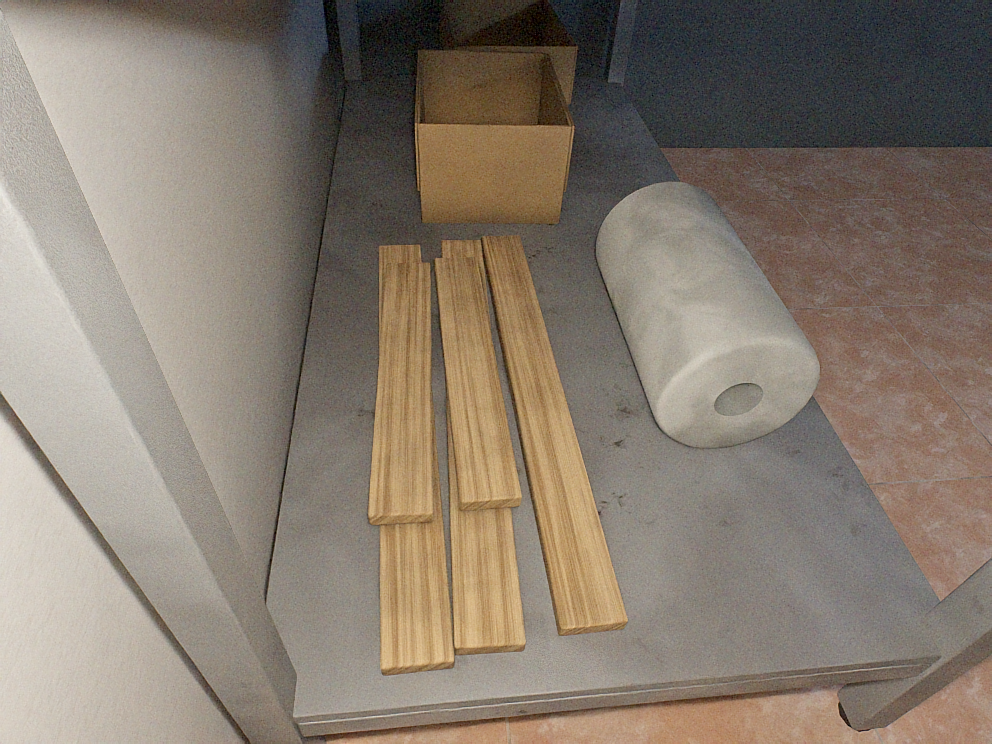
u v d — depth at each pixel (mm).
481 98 1177
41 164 197
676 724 696
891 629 575
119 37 407
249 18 733
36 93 196
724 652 553
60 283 205
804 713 710
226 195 619
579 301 891
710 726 696
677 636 561
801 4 1482
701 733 691
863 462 969
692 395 643
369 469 672
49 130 202
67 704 321
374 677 525
